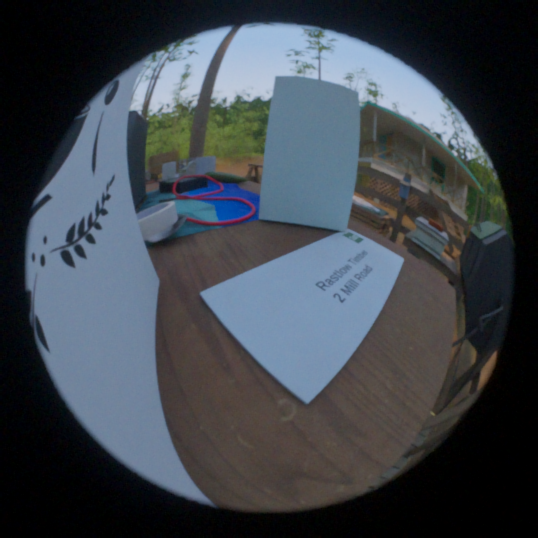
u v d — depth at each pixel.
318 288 0.145
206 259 0.173
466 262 0.437
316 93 0.140
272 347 0.099
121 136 0.054
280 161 0.210
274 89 0.147
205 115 2.368
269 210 0.249
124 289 0.073
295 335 0.107
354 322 0.116
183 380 0.076
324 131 0.177
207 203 0.328
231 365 0.090
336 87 0.126
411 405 0.054
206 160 0.548
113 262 0.066
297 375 0.084
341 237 0.233
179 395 0.067
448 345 0.085
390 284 0.155
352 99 0.136
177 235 0.209
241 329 0.107
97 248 0.051
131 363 0.055
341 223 0.247
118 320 0.058
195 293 0.134
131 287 0.082
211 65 1.346
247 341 0.101
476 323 0.252
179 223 0.207
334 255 0.191
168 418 0.053
